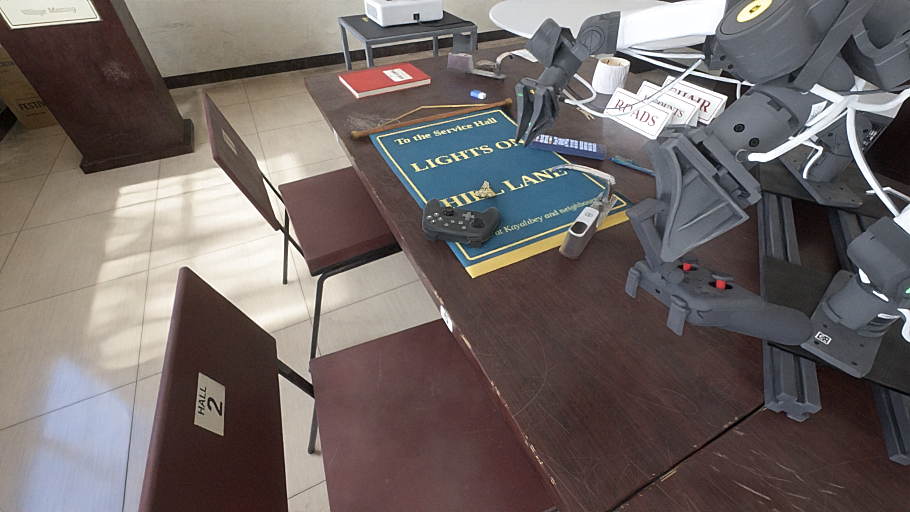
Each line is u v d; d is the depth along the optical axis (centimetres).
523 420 48.4
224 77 341.0
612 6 224.7
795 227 75.9
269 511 49.8
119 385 131.8
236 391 54.7
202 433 44.8
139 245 184.0
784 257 64.9
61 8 186.1
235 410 52.5
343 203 126.7
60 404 127.0
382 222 119.4
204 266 173.5
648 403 49.9
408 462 69.2
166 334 146.9
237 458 48.6
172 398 42.9
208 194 214.8
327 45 362.2
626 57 336.1
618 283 65.2
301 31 346.0
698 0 67.3
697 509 41.4
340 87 130.6
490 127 107.9
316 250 110.1
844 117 69.4
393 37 157.5
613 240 73.2
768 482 43.3
